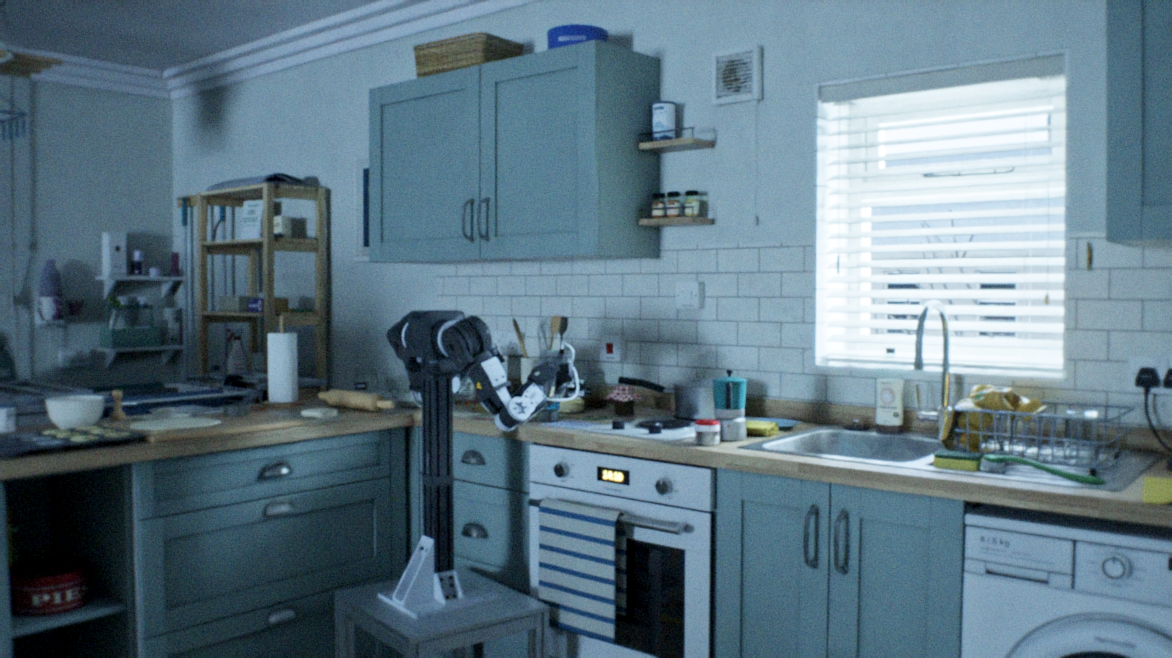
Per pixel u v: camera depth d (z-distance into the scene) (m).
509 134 3.139
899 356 2.707
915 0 2.593
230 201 4.540
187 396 3.229
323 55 4.295
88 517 2.555
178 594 2.488
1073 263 2.356
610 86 2.947
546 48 3.460
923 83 2.607
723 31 2.986
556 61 2.991
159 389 3.350
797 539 2.209
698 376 3.079
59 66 4.722
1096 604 1.775
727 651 2.328
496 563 2.845
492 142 3.179
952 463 2.063
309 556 2.796
